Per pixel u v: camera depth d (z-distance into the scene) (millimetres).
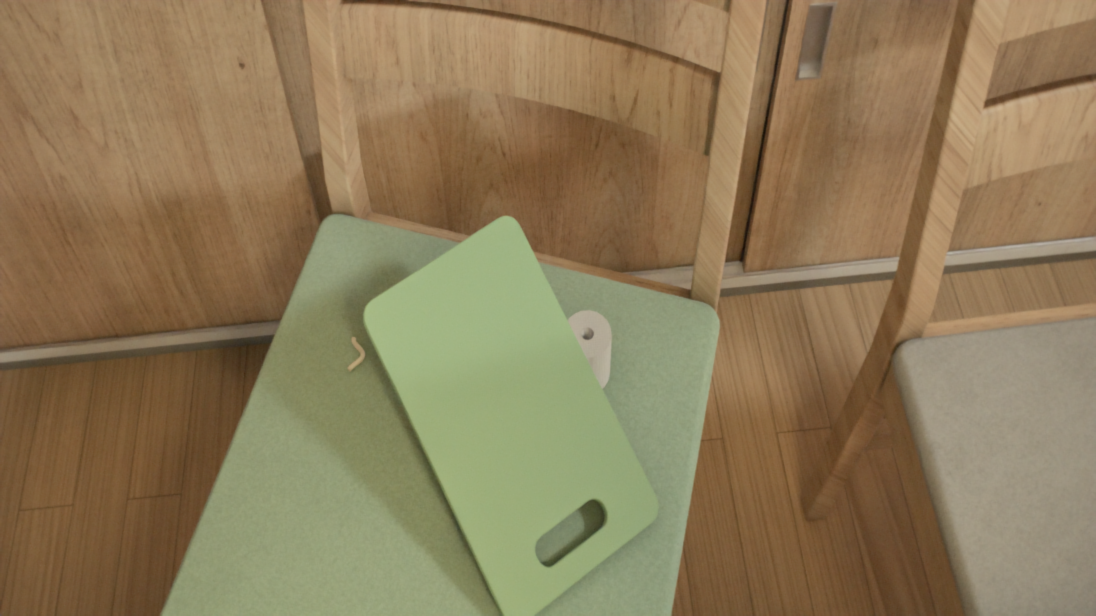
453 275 919
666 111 942
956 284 1544
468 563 898
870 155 1324
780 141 1295
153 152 1233
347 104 1041
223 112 1197
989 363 974
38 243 1328
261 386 1003
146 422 1498
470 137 1278
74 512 1434
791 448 1427
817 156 1319
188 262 1374
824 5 1150
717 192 950
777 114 1262
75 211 1292
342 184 1082
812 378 1479
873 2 1153
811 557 1350
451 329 908
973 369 971
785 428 1442
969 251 1470
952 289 1540
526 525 880
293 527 923
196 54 1136
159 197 1286
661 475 935
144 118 1195
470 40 972
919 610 1309
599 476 901
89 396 1525
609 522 893
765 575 1341
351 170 1081
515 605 862
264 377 1008
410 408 885
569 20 1164
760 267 1468
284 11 1128
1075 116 894
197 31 1115
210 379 1529
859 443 1180
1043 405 946
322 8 963
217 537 927
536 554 899
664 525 912
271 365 1014
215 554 919
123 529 1418
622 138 1298
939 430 944
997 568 878
